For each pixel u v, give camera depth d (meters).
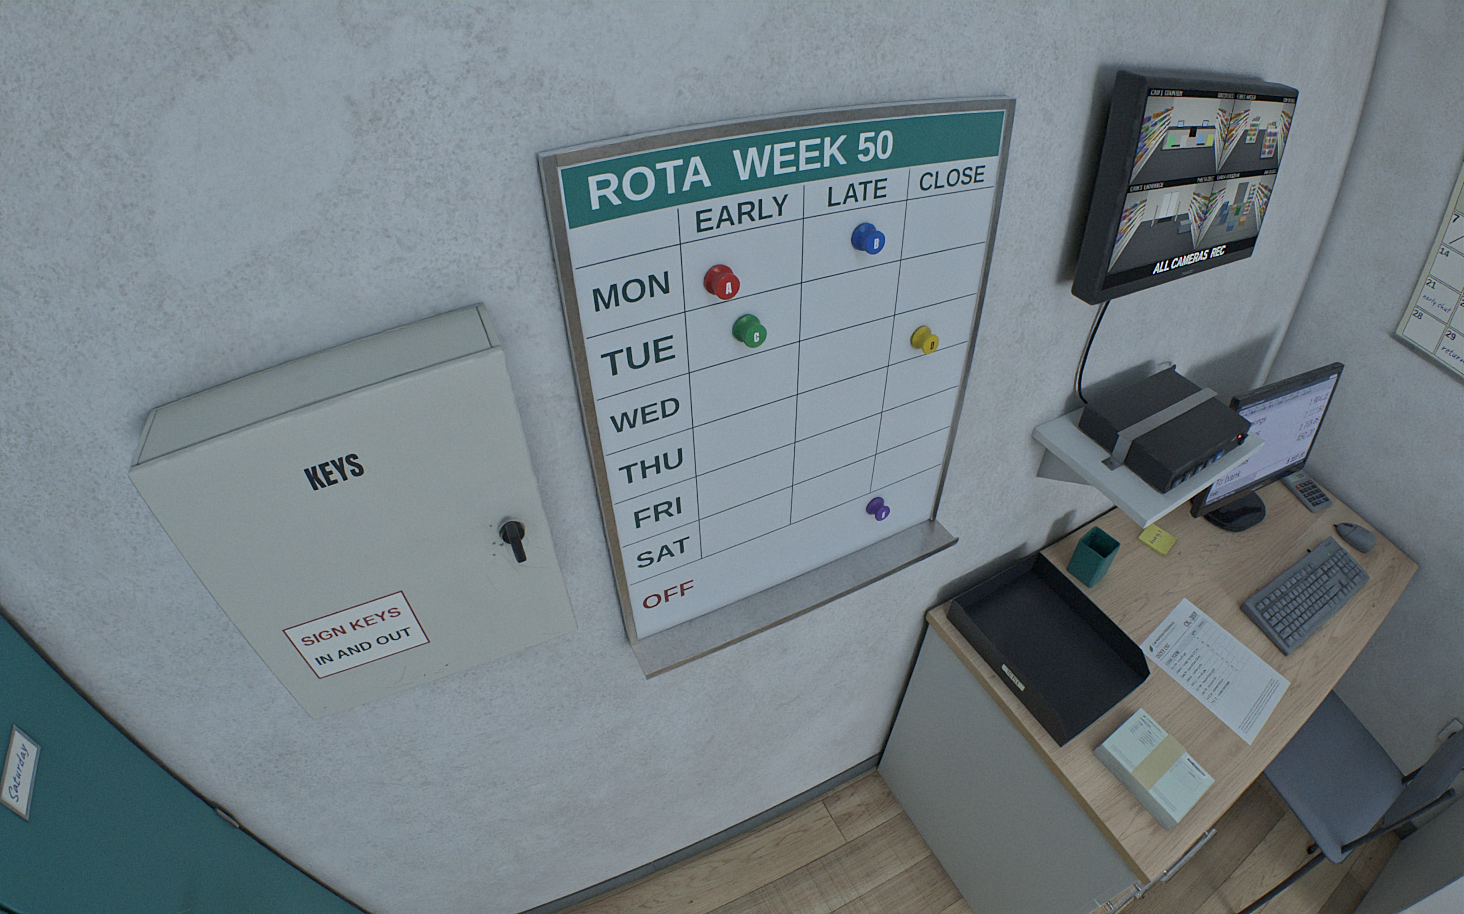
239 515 0.490
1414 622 1.232
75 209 0.383
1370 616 1.127
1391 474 1.253
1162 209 0.798
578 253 0.583
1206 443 0.959
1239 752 0.971
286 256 0.485
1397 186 1.049
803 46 0.561
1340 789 1.075
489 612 0.671
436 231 0.531
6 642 0.492
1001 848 1.254
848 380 0.818
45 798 0.466
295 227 0.476
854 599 1.160
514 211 0.550
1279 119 0.808
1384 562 1.231
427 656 0.671
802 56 0.567
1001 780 1.202
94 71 0.340
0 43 0.290
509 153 0.519
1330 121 1.020
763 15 0.530
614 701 1.036
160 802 0.667
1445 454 1.096
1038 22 0.635
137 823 0.602
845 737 1.549
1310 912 1.208
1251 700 1.044
